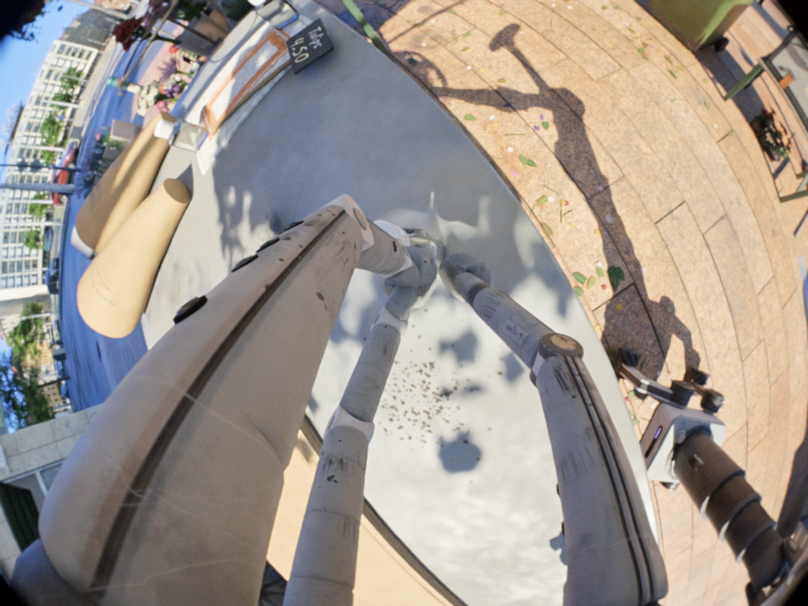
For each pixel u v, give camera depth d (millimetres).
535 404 209
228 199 306
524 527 219
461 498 239
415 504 257
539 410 209
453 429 235
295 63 236
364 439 86
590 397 53
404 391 247
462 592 252
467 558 244
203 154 318
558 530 206
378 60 222
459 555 247
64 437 2566
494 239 209
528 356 82
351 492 65
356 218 61
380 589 273
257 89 268
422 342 237
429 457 246
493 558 233
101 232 334
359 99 234
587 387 56
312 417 288
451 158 213
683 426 499
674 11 355
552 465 207
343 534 52
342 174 247
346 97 238
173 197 300
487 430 225
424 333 236
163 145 339
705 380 674
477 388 225
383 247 81
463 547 244
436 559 258
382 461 264
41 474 1587
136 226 288
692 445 451
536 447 211
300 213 267
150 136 308
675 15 373
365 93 231
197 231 336
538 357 78
